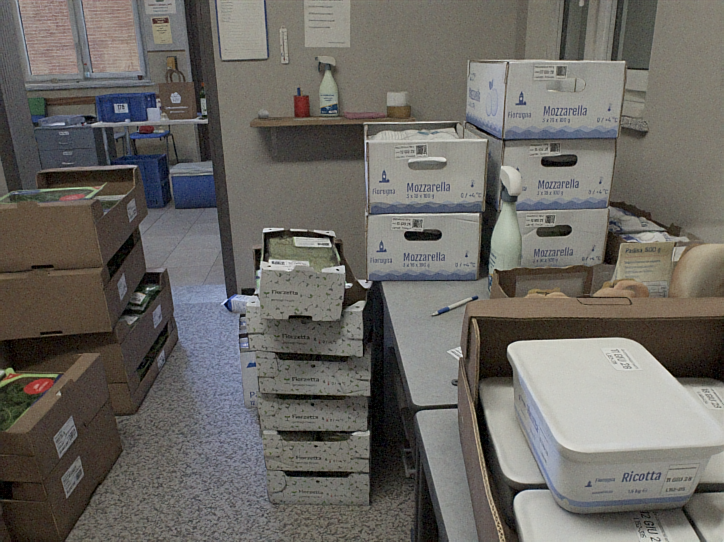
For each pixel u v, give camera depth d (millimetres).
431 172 1192
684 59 1377
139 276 2298
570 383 560
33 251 1791
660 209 1517
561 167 1203
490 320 727
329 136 2720
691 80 1355
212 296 3062
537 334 732
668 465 476
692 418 500
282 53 2558
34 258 1800
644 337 726
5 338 1825
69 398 1534
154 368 2252
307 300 1312
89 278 1801
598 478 480
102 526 1542
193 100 4681
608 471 476
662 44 1466
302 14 2515
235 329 2685
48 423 1431
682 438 474
